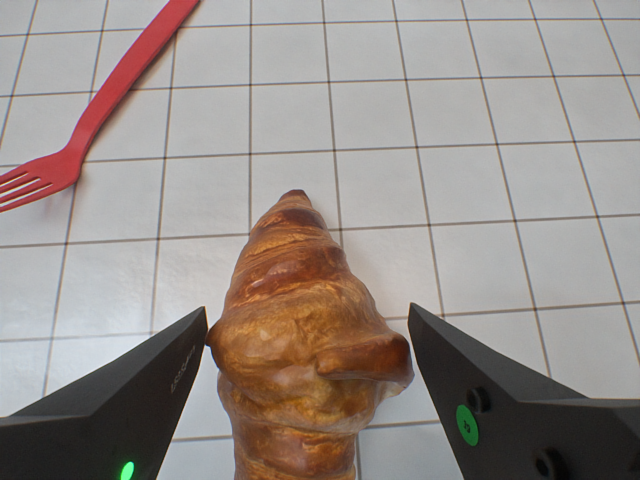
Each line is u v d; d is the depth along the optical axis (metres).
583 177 0.182
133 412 0.079
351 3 0.214
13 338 0.152
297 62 0.199
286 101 0.192
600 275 0.167
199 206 0.172
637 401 0.058
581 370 0.154
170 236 0.168
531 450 0.067
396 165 0.182
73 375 0.149
